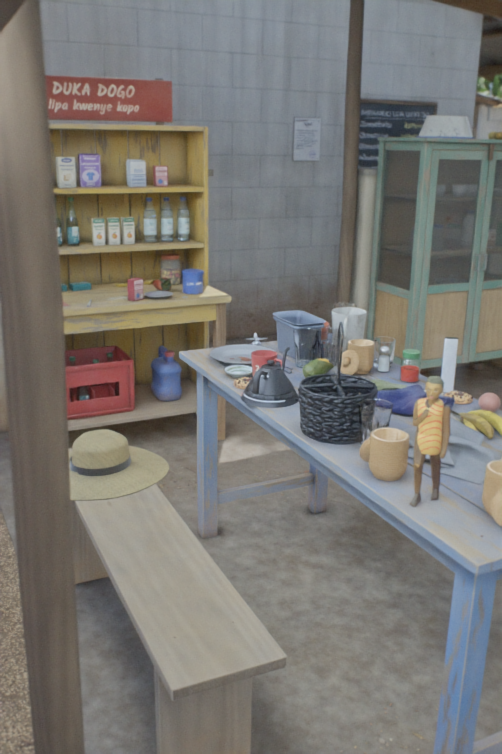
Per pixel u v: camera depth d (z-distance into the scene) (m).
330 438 1.950
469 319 4.532
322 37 5.475
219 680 1.537
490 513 1.586
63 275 3.825
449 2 4.456
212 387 2.697
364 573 2.709
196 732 1.736
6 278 1.056
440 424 1.587
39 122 1.015
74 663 1.285
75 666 1.291
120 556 1.965
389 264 4.504
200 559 1.958
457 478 1.763
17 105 0.987
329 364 2.515
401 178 4.542
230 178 5.477
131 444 3.811
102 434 2.447
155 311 3.536
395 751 1.913
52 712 1.276
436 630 2.396
